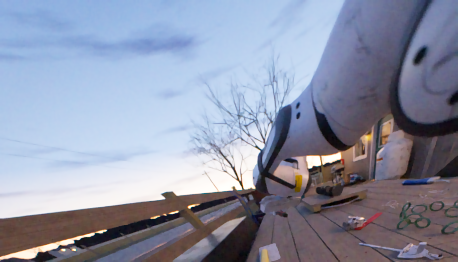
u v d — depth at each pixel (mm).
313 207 1446
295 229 1217
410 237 641
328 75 143
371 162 5038
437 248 533
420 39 74
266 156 279
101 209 729
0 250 447
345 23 115
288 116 202
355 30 112
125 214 827
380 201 1232
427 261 491
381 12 100
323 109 169
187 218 1418
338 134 190
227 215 2183
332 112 166
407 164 3598
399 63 86
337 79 140
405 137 3544
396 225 775
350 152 6058
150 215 973
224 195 2365
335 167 6458
